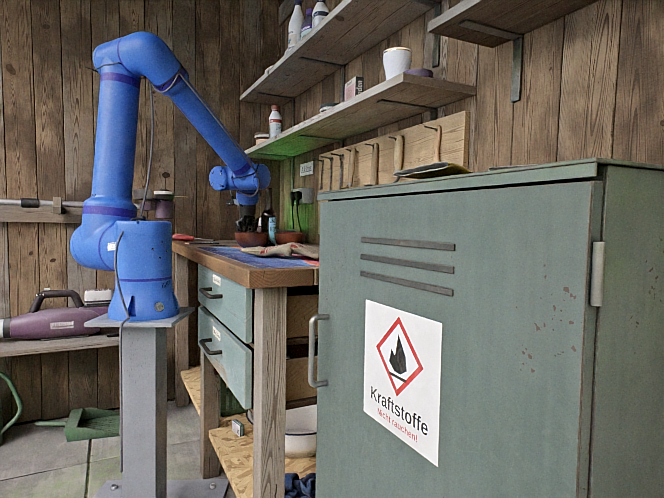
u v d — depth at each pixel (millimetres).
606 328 440
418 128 1382
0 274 2006
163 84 1420
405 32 1472
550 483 462
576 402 435
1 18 1952
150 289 1299
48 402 2120
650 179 456
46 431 2013
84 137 2114
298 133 1745
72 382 2158
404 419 687
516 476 500
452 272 584
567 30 960
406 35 1468
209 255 1323
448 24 1006
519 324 493
